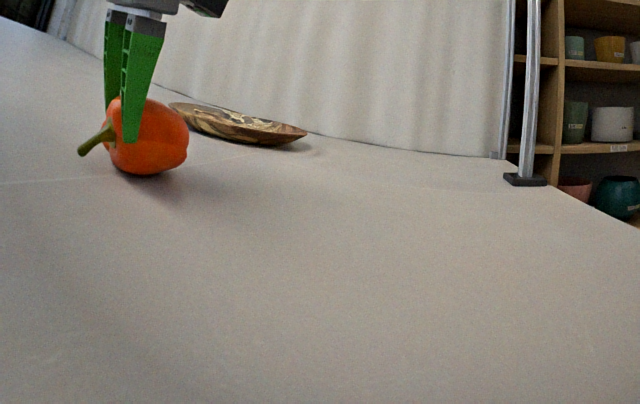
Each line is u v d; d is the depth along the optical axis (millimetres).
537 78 488
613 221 228
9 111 104
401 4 851
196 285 79
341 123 728
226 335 56
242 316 72
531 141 452
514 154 1151
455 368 63
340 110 740
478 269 157
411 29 823
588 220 242
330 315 92
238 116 518
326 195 277
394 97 760
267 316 78
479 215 273
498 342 80
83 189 96
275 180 284
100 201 98
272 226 175
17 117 107
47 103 173
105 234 75
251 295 89
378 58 807
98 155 151
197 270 90
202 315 61
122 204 110
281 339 66
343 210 244
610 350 59
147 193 142
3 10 777
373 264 153
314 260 143
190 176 211
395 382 54
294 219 198
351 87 765
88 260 52
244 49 809
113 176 136
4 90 124
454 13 849
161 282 68
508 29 794
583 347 66
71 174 101
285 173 321
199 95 736
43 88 201
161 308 53
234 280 96
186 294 69
